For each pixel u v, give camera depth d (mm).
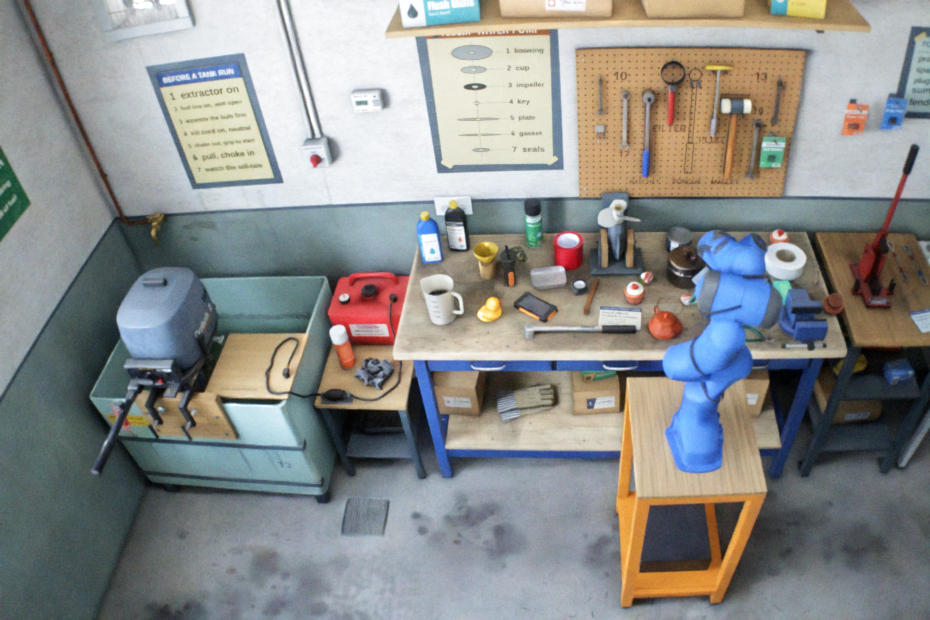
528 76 2468
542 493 3103
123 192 2999
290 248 3147
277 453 2855
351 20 2374
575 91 2491
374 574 2905
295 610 2813
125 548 3077
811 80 2338
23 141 2470
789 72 2307
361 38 2421
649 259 2760
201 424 2735
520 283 2739
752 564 2736
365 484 3230
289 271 3246
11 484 2393
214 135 2749
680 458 2151
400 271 3182
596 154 2640
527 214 2771
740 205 2752
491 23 2094
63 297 2745
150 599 2884
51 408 2653
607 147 2614
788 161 2583
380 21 2370
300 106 2615
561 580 2802
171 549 3060
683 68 2322
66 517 2701
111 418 2829
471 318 2634
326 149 2716
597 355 2461
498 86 2508
